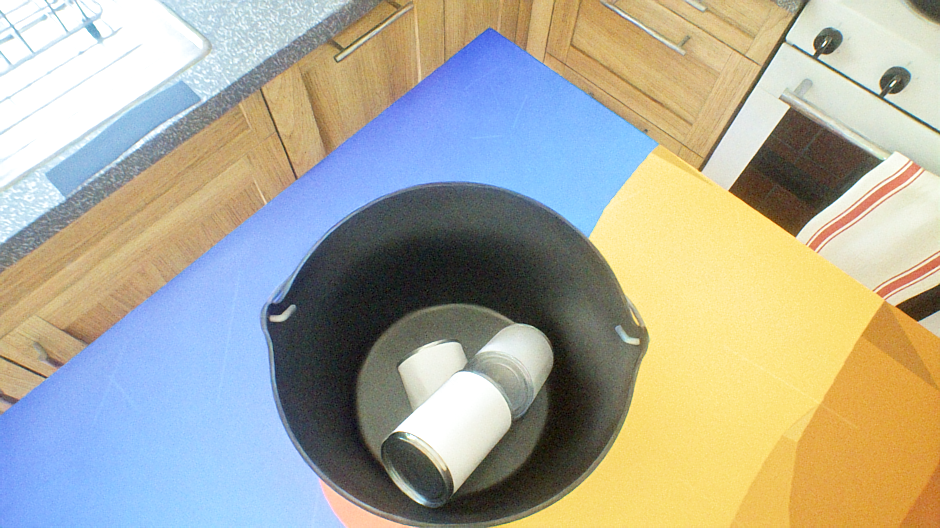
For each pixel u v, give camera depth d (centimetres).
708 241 88.2
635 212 89.9
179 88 82.4
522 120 96.3
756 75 115.3
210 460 73.0
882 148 99.3
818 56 98.8
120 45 86.0
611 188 91.5
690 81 127.8
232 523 70.2
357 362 77.3
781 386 79.5
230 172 100.6
